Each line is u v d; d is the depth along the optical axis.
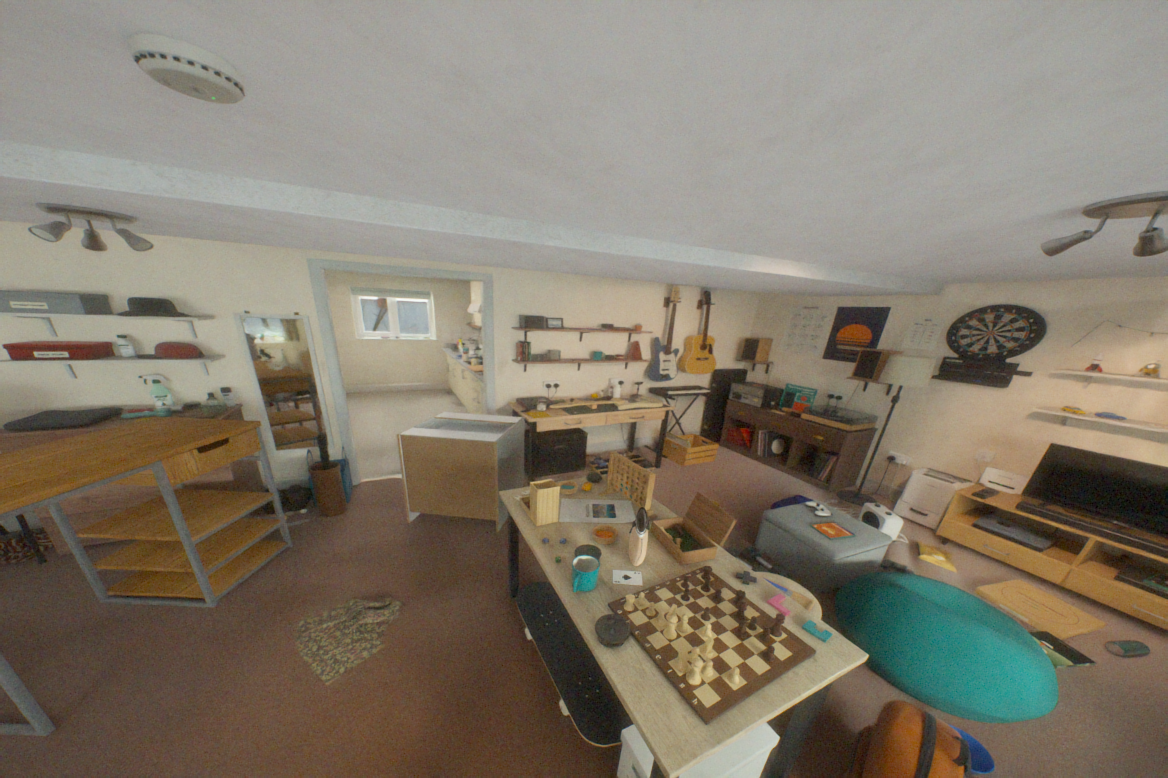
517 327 2.995
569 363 3.377
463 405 5.487
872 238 1.399
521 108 0.609
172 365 2.253
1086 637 1.792
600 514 1.528
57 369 2.059
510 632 1.670
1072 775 1.227
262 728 1.254
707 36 0.435
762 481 3.365
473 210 1.263
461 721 1.303
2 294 1.739
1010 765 1.247
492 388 3.140
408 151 0.801
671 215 1.211
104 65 0.545
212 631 1.607
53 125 0.754
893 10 0.387
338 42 0.474
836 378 3.440
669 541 1.295
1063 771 1.237
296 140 0.772
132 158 0.921
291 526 2.374
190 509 1.825
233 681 1.402
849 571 2.006
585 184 0.956
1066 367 2.256
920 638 1.388
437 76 0.535
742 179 0.872
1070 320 2.224
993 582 2.153
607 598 1.081
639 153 0.758
